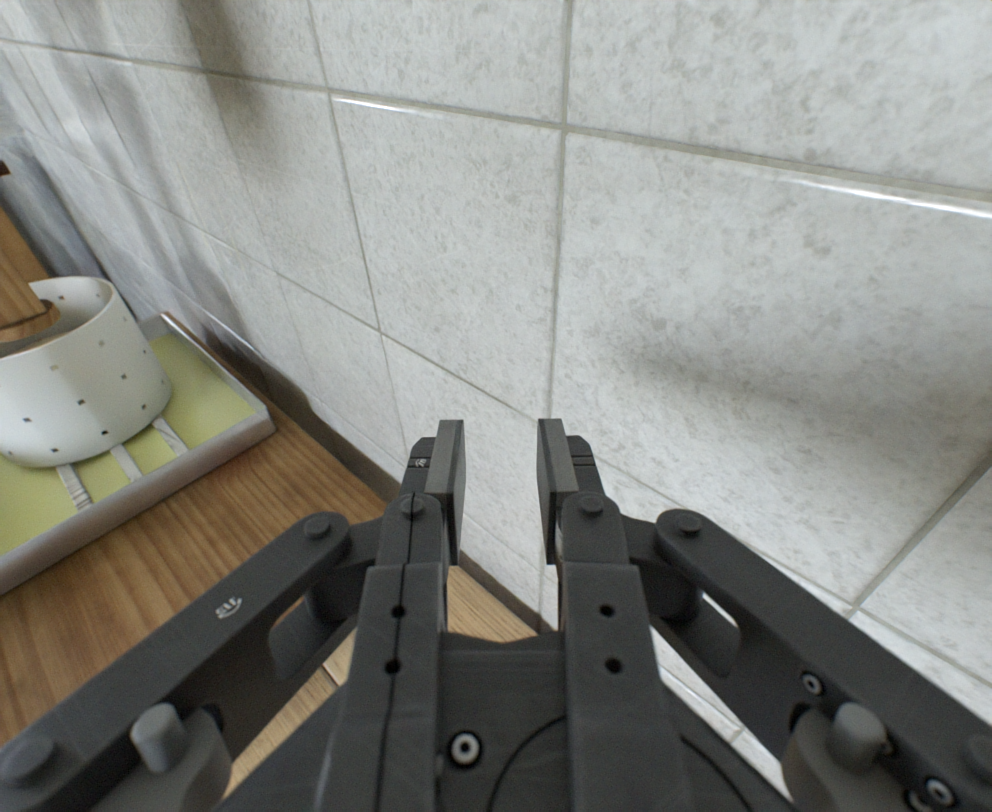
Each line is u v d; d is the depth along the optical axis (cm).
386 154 24.9
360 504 45.9
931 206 11.8
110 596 39.9
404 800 5.1
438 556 9.2
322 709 6.8
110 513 44.1
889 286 13.1
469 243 24.0
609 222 18.1
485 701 6.8
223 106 34.4
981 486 14.0
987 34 9.8
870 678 6.9
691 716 6.6
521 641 7.8
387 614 7.4
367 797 5.1
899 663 7.1
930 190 11.7
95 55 47.6
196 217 51.1
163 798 6.4
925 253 12.3
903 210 12.2
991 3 9.6
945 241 11.9
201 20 30.6
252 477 49.0
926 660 18.1
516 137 19.0
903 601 17.5
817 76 12.0
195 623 7.9
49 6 49.3
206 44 31.7
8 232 54.3
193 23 31.5
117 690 7.0
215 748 7.0
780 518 19.4
